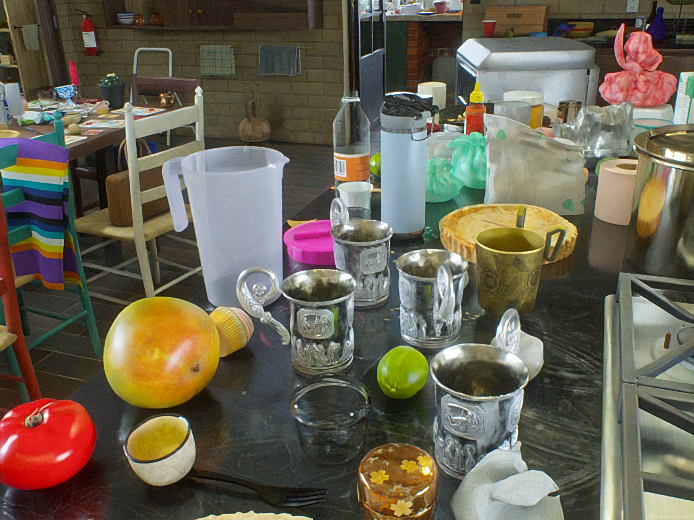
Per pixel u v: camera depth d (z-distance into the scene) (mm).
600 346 862
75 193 3722
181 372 715
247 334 853
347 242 939
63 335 2777
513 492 538
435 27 7714
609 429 700
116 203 2618
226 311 849
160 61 5897
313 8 5044
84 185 4754
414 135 1125
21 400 2303
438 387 629
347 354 824
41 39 6963
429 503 549
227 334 834
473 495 548
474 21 4872
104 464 678
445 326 858
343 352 818
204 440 709
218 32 5600
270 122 5758
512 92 1878
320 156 5331
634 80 1857
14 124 3046
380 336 899
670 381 704
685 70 3986
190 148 2641
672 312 858
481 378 681
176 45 5782
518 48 3486
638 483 568
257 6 5080
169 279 3259
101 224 2698
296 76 5513
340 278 842
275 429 723
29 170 2094
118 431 726
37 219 2163
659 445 678
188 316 739
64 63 6046
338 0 5155
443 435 643
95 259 3511
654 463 653
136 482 653
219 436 714
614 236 1206
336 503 620
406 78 7487
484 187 1457
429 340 862
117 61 6048
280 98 5638
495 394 679
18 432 622
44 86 7048
